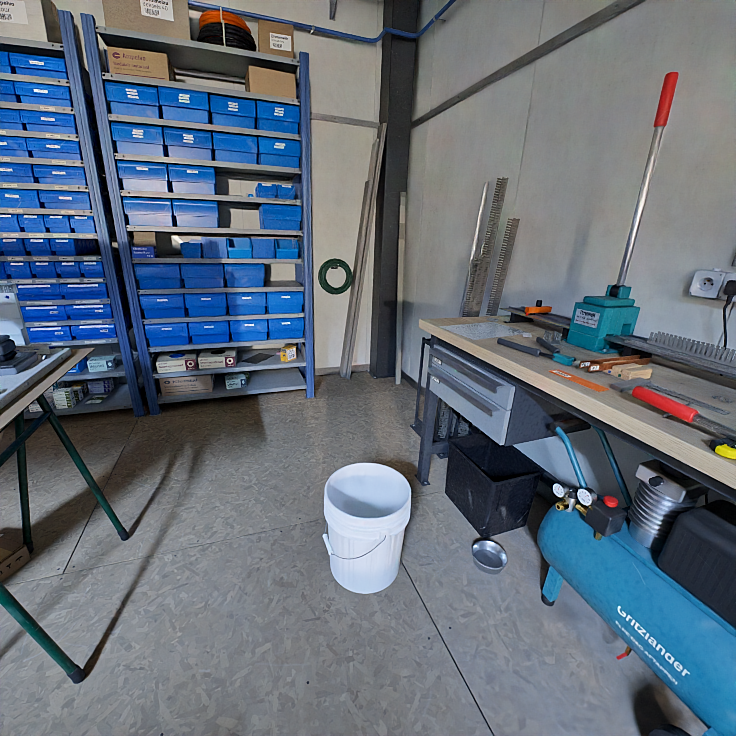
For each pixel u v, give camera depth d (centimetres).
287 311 250.4
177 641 106.8
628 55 119.8
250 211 258.8
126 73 183.6
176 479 178.9
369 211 274.7
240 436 219.8
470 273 208.1
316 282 292.7
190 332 231.3
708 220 104.0
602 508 99.1
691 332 111.0
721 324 103.5
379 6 241.8
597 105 132.3
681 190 109.8
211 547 140.7
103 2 167.4
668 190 113.2
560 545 110.5
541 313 152.2
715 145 100.3
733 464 58.2
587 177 139.4
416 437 226.1
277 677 99.1
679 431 68.6
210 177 206.5
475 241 204.5
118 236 200.2
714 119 99.8
